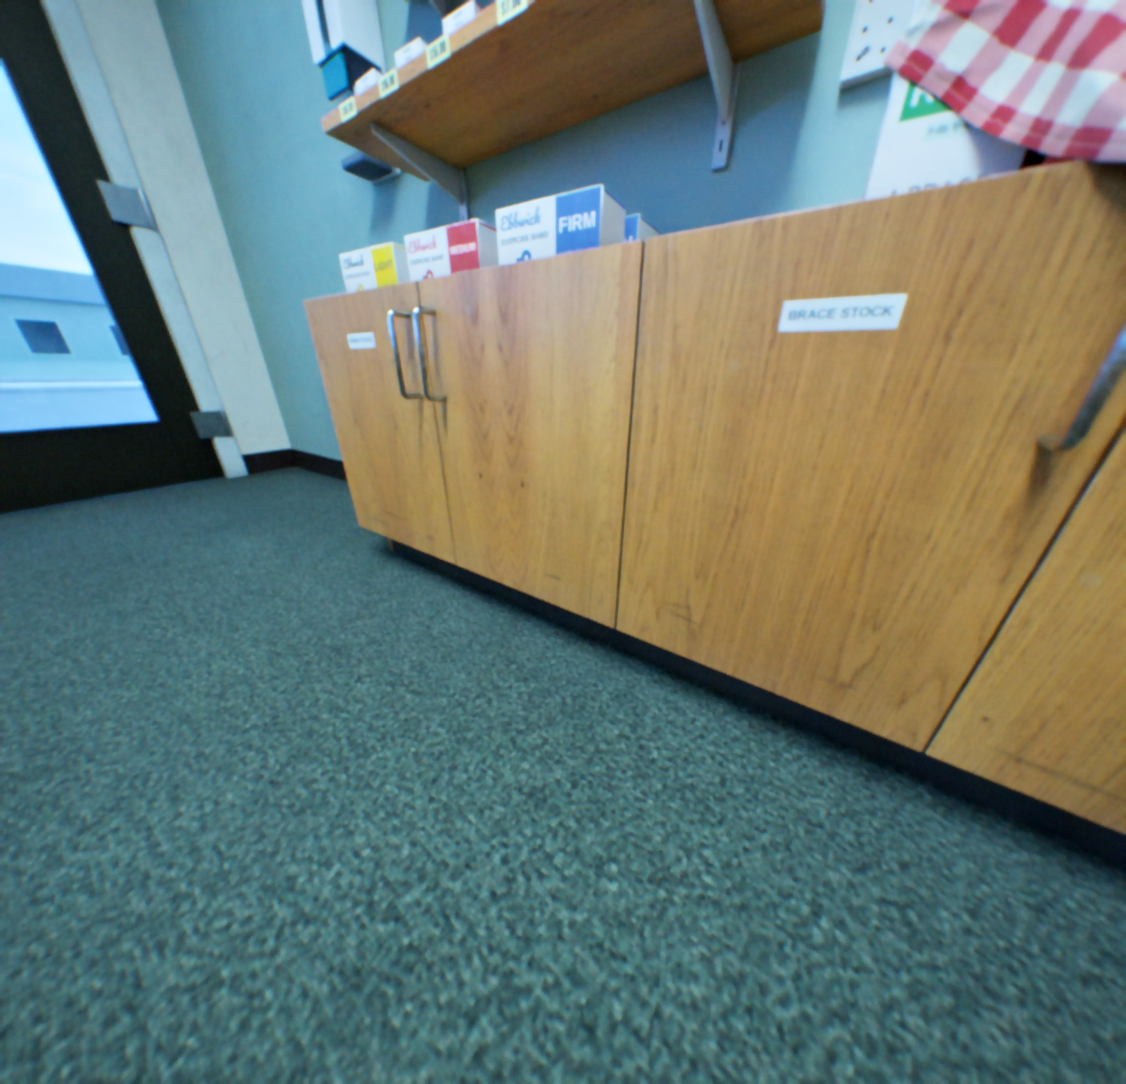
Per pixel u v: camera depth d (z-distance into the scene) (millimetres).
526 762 502
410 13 819
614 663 674
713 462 429
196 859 399
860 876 392
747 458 407
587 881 386
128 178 1332
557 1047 291
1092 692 320
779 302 346
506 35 518
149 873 388
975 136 303
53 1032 295
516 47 537
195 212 1490
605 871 394
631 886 383
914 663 386
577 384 490
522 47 537
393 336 601
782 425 378
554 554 622
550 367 504
